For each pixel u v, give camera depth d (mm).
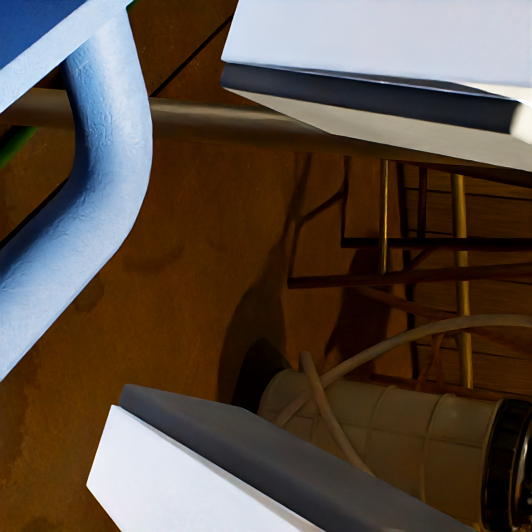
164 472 90
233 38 96
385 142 98
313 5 88
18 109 1308
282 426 2643
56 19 435
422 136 87
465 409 2581
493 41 71
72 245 466
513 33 70
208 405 101
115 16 474
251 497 81
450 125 77
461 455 2521
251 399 2692
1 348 428
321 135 1184
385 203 2752
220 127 1223
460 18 74
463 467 2518
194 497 86
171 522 87
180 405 96
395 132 90
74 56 477
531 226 3510
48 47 426
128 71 486
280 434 98
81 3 445
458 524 84
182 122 1237
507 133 73
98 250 478
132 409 97
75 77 483
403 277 2793
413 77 77
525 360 3797
